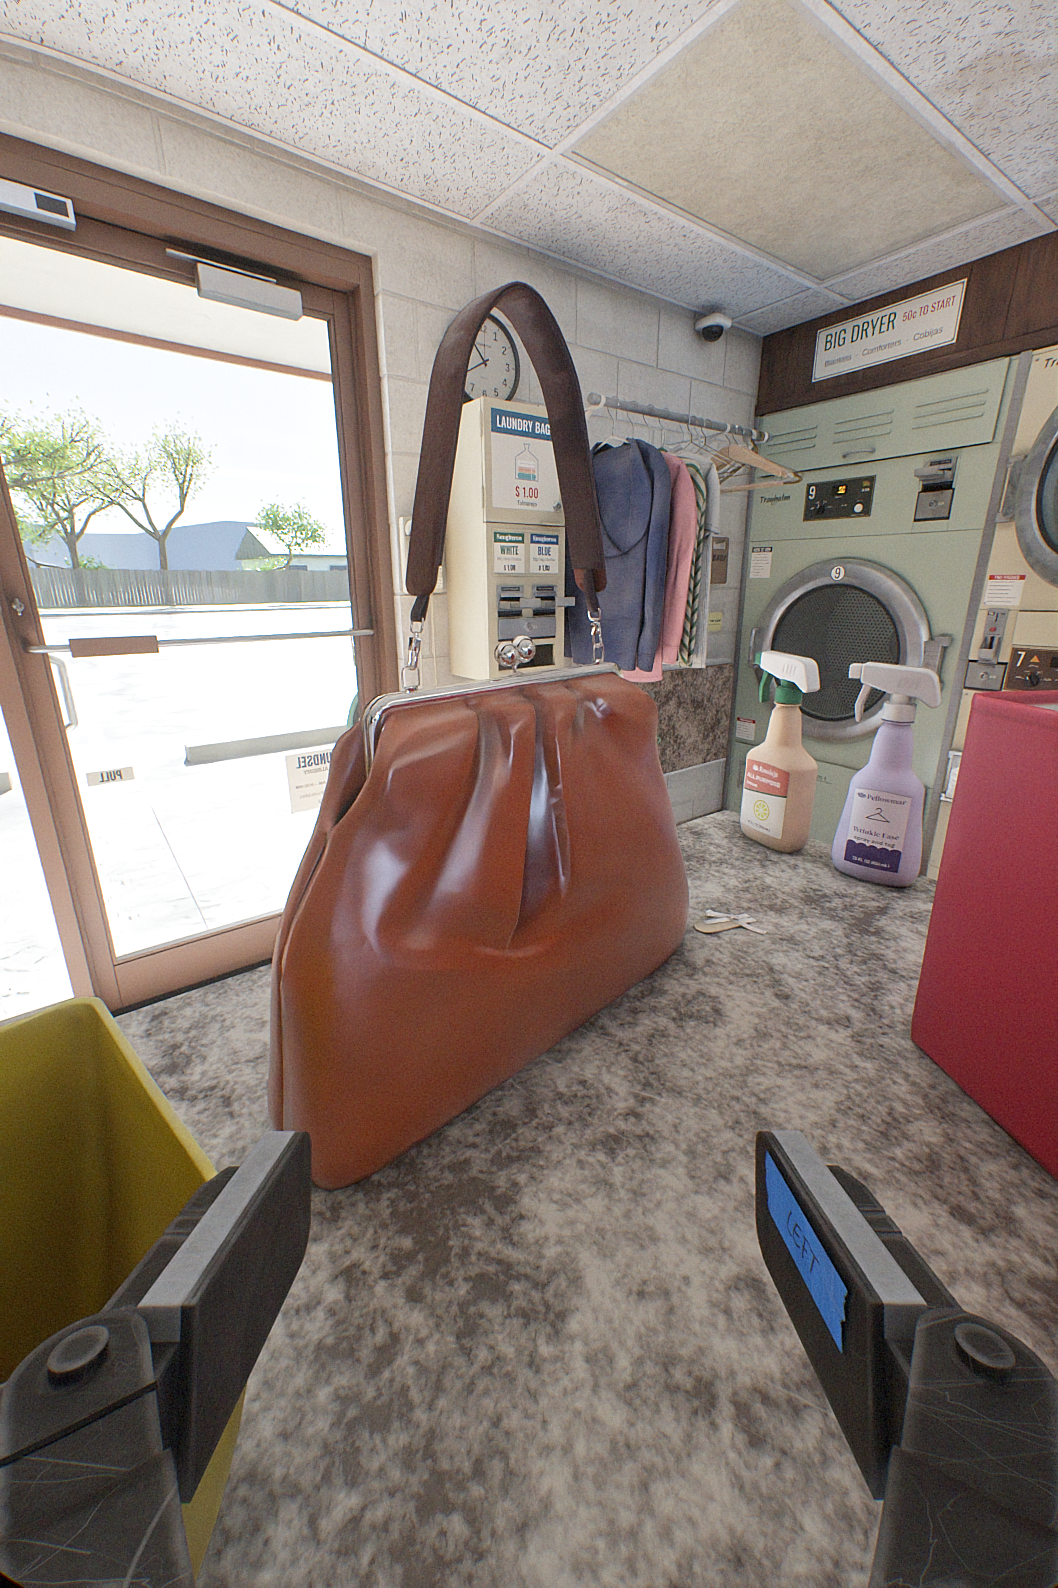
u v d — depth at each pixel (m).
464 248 1.865
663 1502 0.260
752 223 1.873
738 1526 0.254
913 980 0.587
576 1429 0.280
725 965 0.610
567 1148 0.414
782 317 2.517
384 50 1.277
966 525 2.235
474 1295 0.330
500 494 1.842
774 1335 0.314
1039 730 0.382
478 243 1.886
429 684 2.125
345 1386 0.295
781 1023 0.530
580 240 1.951
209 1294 0.077
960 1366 0.066
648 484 1.856
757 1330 0.316
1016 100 1.423
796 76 1.348
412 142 1.530
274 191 1.561
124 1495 0.050
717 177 1.663
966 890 0.442
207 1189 0.099
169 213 1.487
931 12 1.200
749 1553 0.247
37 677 1.583
